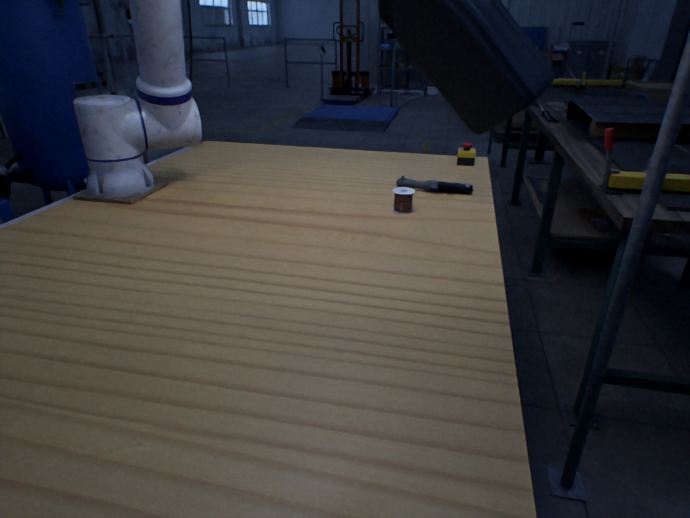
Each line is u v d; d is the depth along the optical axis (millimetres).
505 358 789
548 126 2456
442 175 1750
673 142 987
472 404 693
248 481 575
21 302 939
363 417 668
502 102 741
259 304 936
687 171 1662
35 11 2541
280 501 551
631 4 8707
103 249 1159
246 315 900
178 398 701
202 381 734
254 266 1083
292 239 1220
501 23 703
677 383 1549
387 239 1224
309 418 666
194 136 1532
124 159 1447
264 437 635
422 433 643
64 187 2947
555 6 8928
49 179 2886
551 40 9187
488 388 723
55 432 644
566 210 2933
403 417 669
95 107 1362
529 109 3022
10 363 773
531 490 567
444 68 772
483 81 737
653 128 2122
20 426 654
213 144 2176
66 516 536
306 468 592
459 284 1013
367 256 1133
